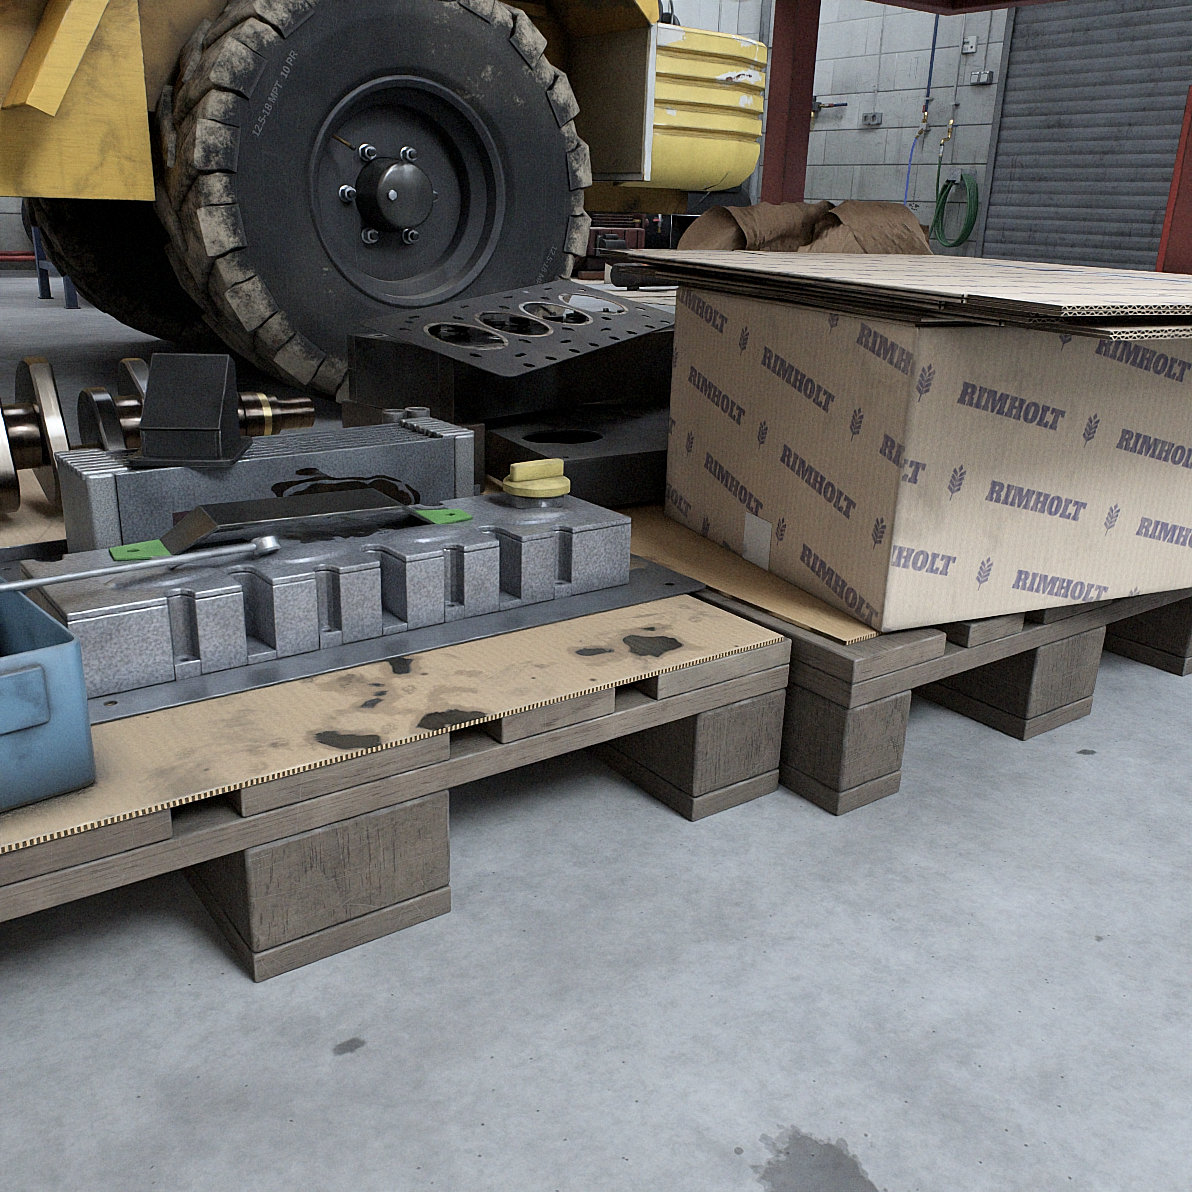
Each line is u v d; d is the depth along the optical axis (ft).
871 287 2.972
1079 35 22.860
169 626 2.634
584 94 9.707
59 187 7.454
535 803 3.177
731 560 3.759
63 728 2.134
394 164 8.197
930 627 3.258
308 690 2.668
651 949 2.570
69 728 2.142
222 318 8.133
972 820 3.165
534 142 8.599
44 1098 2.094
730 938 2.618
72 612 2.497
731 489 3.799
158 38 7.916
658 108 9.343
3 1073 2.149
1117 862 2.982
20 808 2.123
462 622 3.110
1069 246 23.729
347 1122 2.063
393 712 2.569
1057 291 2.835
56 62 6.615
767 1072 2.216
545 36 9.634
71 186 7.494
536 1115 2.093
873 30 27.027
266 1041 2.253
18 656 2.045
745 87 9.962
